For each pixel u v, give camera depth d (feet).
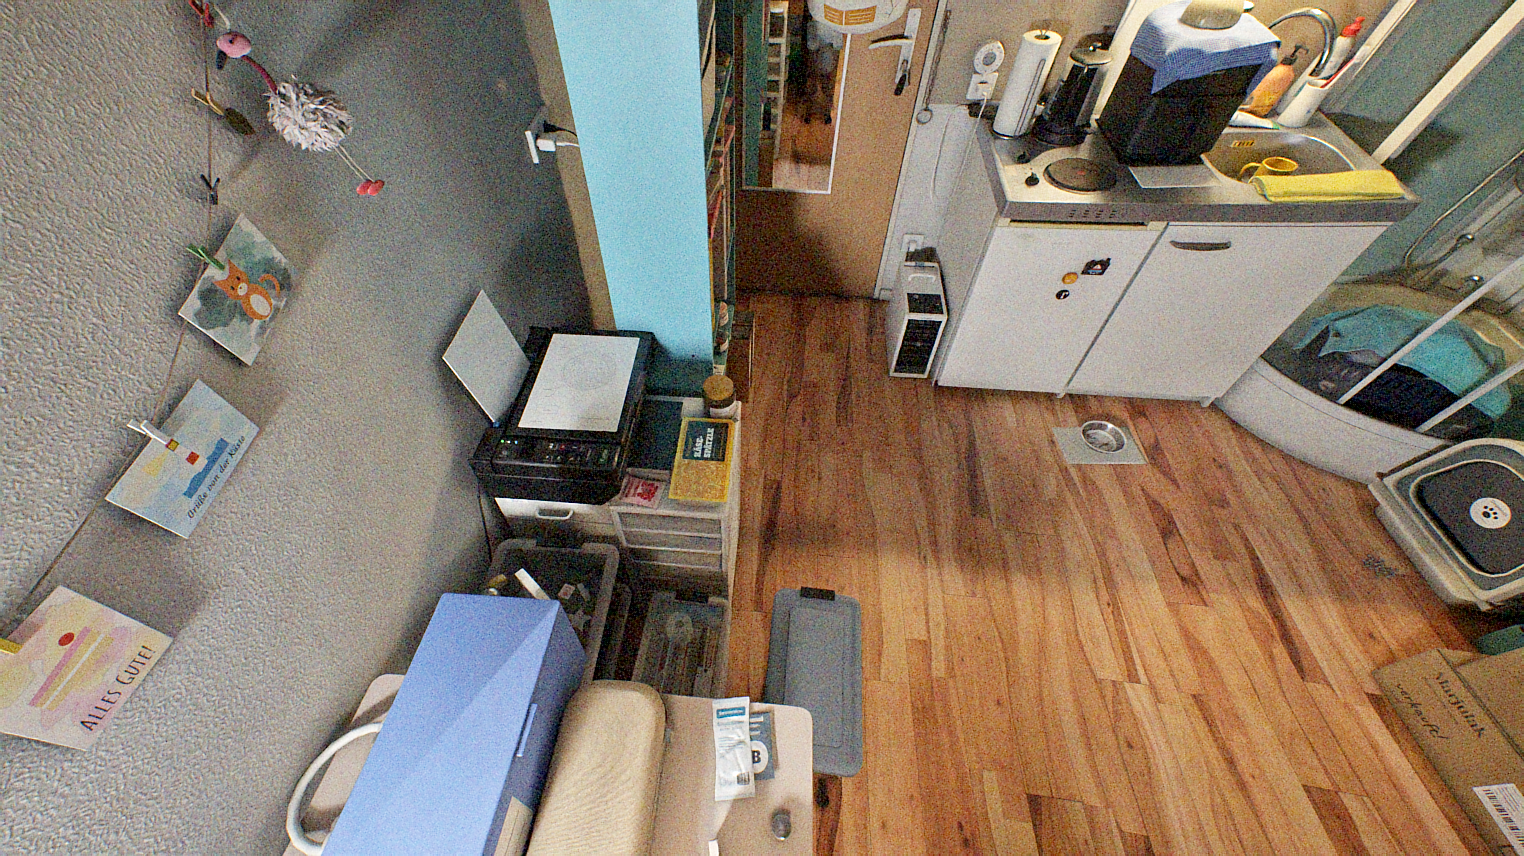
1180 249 6.372
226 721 2.774
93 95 2.148
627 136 3.879
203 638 2.619
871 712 5.680
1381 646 6.193
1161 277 6.624
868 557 6.660
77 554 2.171
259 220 2.710
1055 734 5.602
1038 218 6.140
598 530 5.115
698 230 4.332
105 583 2.257
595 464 4.210
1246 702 5.827
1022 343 7.429
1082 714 5.711
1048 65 6.350
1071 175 6.252
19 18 1.993
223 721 2.760
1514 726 5.120
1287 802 5.370
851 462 7.465
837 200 8.286
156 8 2.329
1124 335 7.225
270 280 2.733
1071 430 7.803
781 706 3.401
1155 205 5.971
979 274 6.757
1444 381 6.843
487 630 2.923
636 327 5.071
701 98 3.677
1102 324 7.204
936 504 7.094
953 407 8.040
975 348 7.547
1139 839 5.160
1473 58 5.748
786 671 4.486
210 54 2.504
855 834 5.115
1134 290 6.764
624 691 3.125
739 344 7.010
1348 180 6.003
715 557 5.297
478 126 4.411
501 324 4.630
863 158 7.836
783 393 8.183
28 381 2.015
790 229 8.672
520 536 5.304
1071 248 6.440
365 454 3.437
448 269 4.119
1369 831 5.289
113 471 2.241
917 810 5.223
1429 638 6.261
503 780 2.543
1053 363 7.627
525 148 5.173
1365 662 6.094
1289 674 5.995
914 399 8.126
